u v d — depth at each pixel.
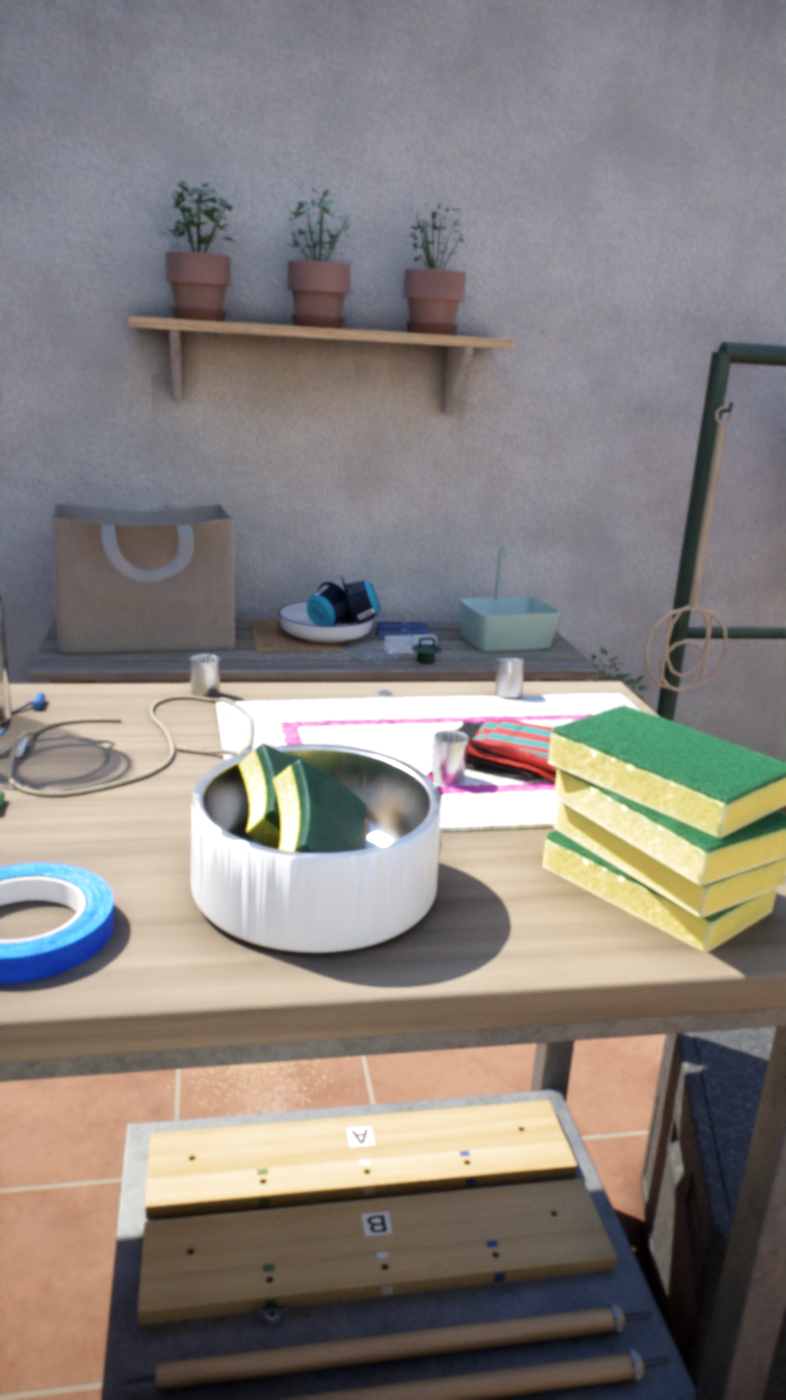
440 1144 1.254
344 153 2.211
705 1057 1.281
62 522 2.066
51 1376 1.184
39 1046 0.617
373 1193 1.194
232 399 2.348
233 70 2.122
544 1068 1.375
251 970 0.669
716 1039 1.315
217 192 2.195
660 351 2.481
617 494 2.589
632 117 2.286
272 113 2.161
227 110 2.145
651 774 0.718
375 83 2.175
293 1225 1.130
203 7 2.075
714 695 2.843
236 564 2.482
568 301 2.402
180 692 1.141
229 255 2.242
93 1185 1.441
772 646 2.820
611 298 2.417
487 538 2.570
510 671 1.163
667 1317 1.222
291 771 0.722
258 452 2.399
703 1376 0.932
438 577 2.583
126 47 2.076
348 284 2.186
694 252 2.413
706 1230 1.066
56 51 2.057
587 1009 0.681
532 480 2.538
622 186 2.334
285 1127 1.265
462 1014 0.664
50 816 0.851
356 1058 1.718
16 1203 1.405
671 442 2.566
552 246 2.353
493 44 2.188
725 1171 1.108
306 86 2.155
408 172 2.246
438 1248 1.113
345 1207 1.157
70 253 2.187
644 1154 1.480
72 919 0.680
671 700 2.456
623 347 2.462
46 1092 1.604
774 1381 1.094
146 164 2.154
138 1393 0.966
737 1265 0.870
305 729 1.050
